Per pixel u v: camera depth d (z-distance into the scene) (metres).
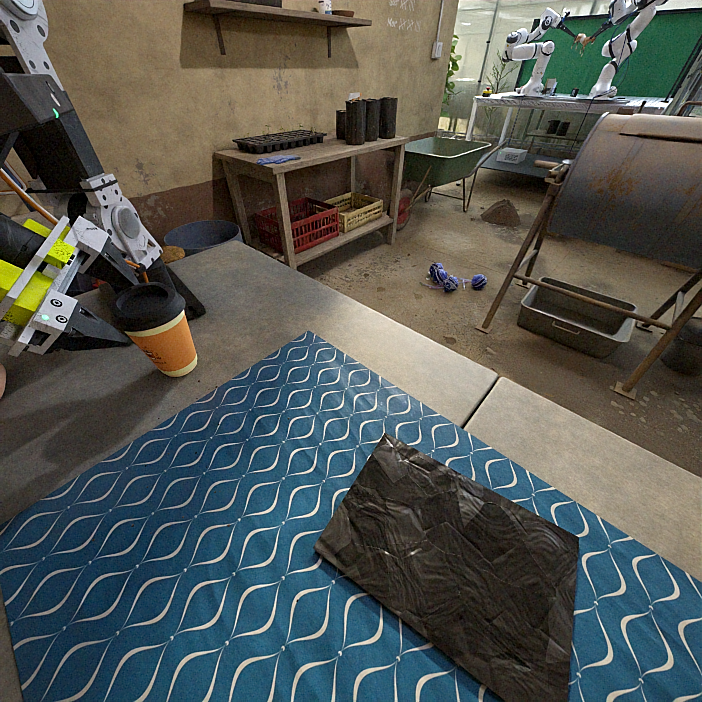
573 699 0.207
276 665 0.218
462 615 0.236
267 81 1.770
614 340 1.463
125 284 0.378
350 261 2.364
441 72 2.834
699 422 1.298
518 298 1.992
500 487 0.311
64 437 0.353
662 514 0.293
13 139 0.245
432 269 2.140
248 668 0.217
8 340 0.256
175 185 1.671
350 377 0.420
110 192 0.411
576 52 3.494
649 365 1.344
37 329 0.256
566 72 3.627
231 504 0.298
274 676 0.214
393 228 2.477
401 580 0.252
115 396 0.396
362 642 0.227
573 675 0.215
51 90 0.249
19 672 0.215
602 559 0.266
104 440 0.350
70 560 0.264
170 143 1.568
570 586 0.250
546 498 0.303
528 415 0.376
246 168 1.653
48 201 0.392
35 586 0.251
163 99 1.467
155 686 0.211
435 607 0.240
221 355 0.453
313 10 1.776
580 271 2.257
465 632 0.229
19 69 0.313
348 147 1.820
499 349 1.632
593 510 0.296
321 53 1.927
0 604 0.243
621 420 1.306
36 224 0.324
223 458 0.333
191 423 0.366
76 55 1.211
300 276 0.624
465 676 0.215
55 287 0.288
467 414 0.377
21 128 0.202
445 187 3.835
